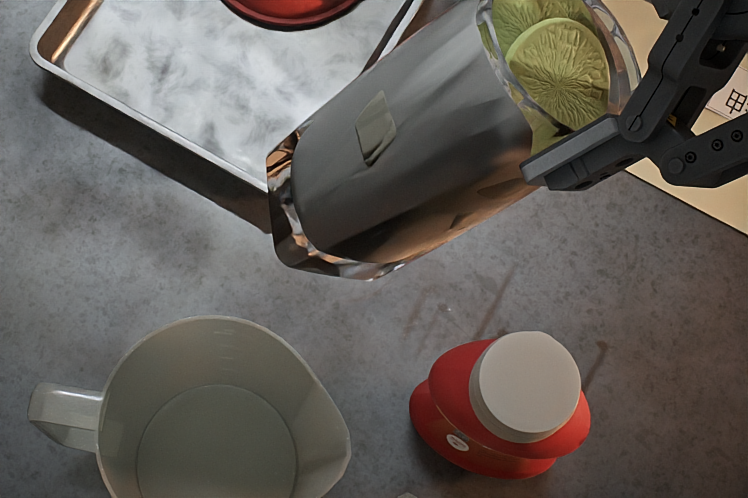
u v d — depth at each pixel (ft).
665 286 3.009
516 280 3.007
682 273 3.021
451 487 2.845
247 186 3.071
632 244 3.042
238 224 3.038
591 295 2.998
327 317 2.968
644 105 1.429
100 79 3.150
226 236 3.028
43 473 2.837
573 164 1.494
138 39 3.188
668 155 1.408
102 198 3.053
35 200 3.048
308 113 3.132
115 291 2.978
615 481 2.857
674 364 2.948
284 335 2.952
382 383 2.919
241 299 2.978
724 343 2.967
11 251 3.005
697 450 2.884
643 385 2.930
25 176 3.068
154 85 3.148
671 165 1.400
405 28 3.093
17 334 2.940
